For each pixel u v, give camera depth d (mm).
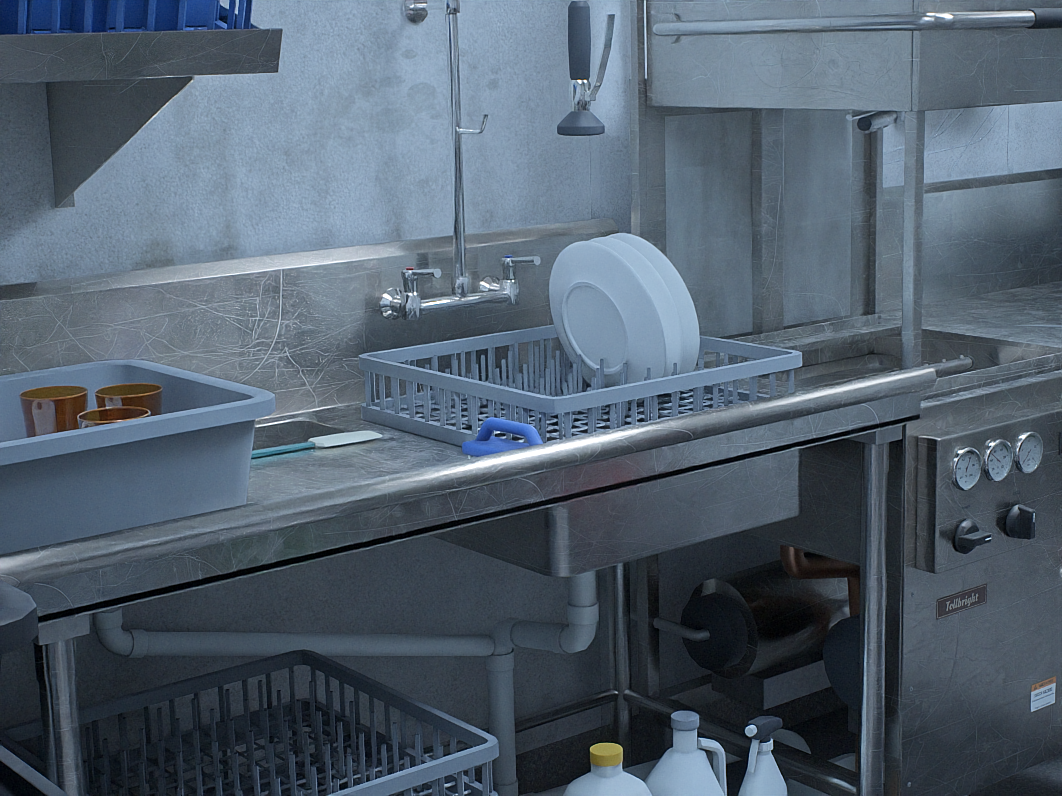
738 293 3418
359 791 2215
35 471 1944
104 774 2305
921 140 2750
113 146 2460
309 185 2905
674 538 2608
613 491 2395
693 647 3342
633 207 3220
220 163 2800
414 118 3013
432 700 3213
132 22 2219
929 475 2810
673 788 2756
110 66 2103
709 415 2455
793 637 3322
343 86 2919
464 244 2973
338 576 3048
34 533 1962
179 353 2746
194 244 2792
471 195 3109
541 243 3157
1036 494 2965
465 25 3051
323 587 3032
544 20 3154
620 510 2533
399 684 3161
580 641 2853
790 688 3371
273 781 2398
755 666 3293
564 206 3242
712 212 3346
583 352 2815
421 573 3157
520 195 3176
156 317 2714
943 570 2838
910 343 2809
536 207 3202
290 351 2869
